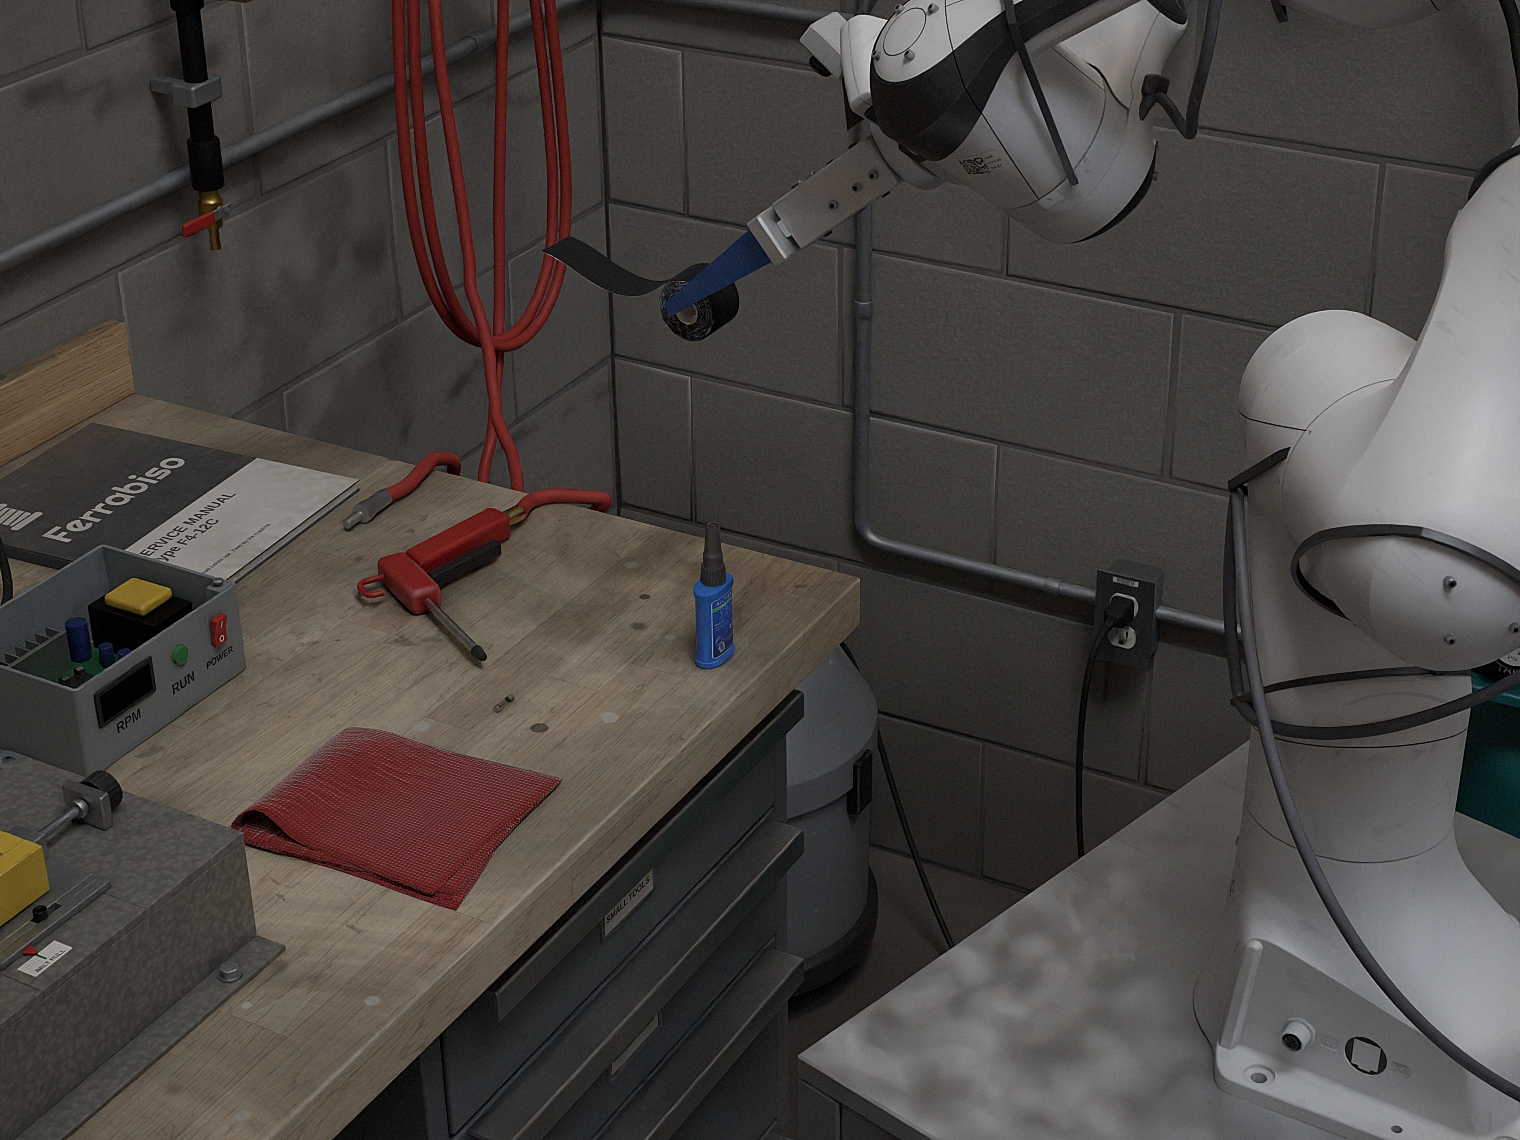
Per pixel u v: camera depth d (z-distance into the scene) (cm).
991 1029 136.6
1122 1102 131.2
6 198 207.2
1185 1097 131.4
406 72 249.9
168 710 173.6
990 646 294.8
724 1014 197.3
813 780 270.3
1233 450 267.6
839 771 272.8
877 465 291.4
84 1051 139.4
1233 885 133.6
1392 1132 127.5
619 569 193.7
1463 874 130.5
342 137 246.2
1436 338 114.1
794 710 190.3
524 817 163.3
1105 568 282.1
